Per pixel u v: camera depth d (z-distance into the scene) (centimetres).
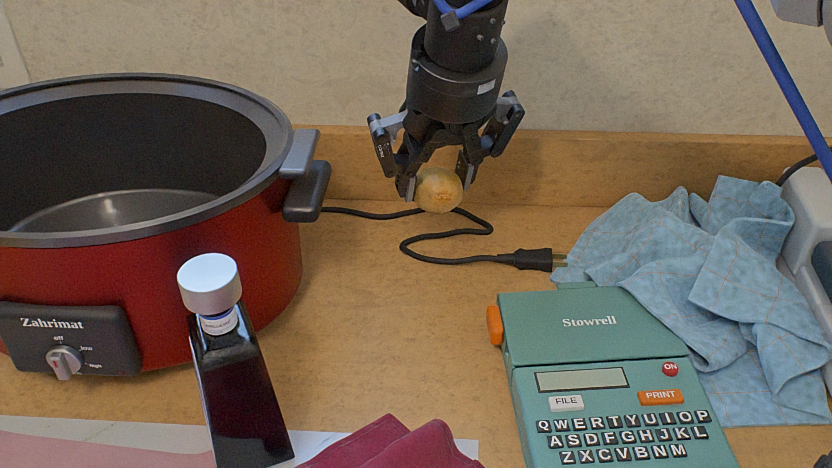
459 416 64.1
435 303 74.8
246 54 80.1
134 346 62.4
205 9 77.3
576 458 56.0
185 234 58.3
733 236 71.4
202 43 79.7
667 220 74.1
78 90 74.9
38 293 59.5
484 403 65.1
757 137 80.7
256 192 60.4
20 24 79.9
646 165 82.6
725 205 76.6
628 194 82.6
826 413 62.5
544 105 81.2
